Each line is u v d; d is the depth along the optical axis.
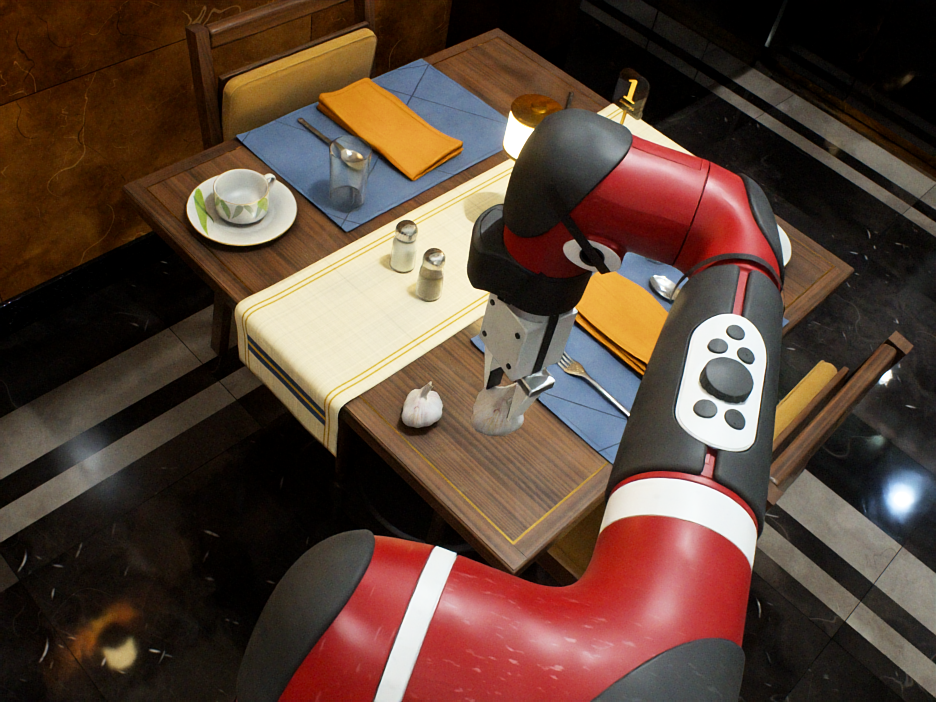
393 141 1.677
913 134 3.213
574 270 0.770
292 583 0.461
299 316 1.404
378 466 2.113
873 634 2.037
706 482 0.521
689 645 0.452
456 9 2.666
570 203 0.700
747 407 0.560
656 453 0.538
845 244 2.909
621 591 0.477
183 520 1.980
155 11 1.971
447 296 1.475
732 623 0.480
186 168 1.582
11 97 1.848
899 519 2.251
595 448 1.324
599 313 1.477
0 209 1.997
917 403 2.512
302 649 0.443
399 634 0.436
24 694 1.698
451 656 0.433
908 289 2.815
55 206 2.103
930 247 2.966
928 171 3.247
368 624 0.438
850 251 2.891
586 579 0.499
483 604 0.450
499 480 1.269
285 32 2.282
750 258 0.644
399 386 1.348
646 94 1.626
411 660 0.432
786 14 3.342
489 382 0.985
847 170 3.173
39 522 1.926
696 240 0.694
